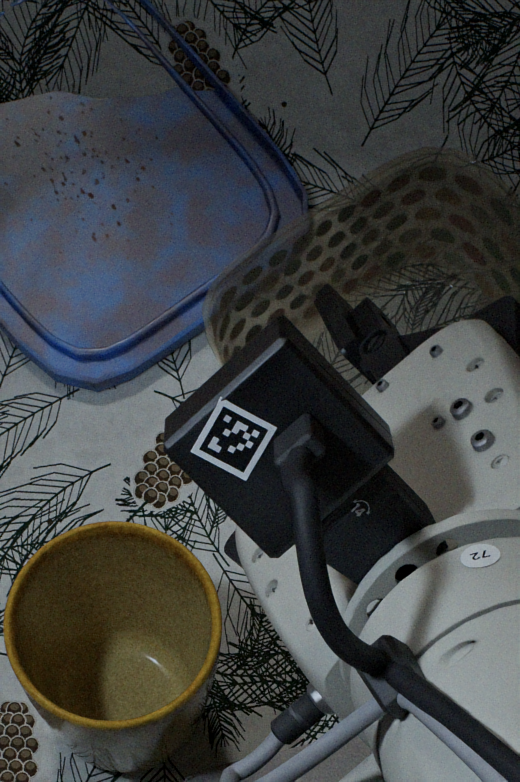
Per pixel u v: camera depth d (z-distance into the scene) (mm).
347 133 1012
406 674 537
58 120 1013
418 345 681
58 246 996
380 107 1015
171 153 1008
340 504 569
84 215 1000
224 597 954
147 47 1020
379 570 581
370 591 583
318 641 610
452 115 1014
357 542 578
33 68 1019
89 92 1016
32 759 935
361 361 698
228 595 954
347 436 558
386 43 1021
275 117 1013
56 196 1003
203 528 962
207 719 939
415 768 537
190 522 963
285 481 523
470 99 1016
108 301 989
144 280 991
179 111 1014
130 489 967
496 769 498
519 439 600
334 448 559
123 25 1022
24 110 1014
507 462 596
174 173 1005
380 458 561
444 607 555
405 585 569
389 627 566
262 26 1022
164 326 985
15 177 1005
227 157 1007
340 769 904
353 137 1011
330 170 1007
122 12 1024
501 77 1018
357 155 1009
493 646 537
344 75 1017
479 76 1018
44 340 984
